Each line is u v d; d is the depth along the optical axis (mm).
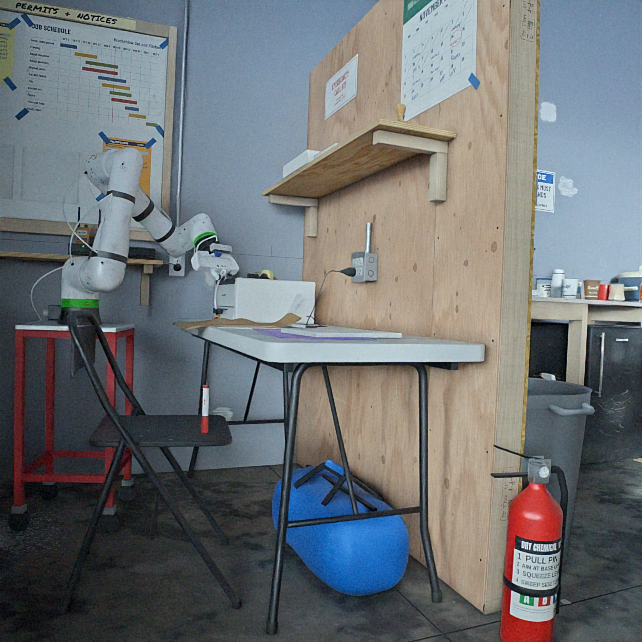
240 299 2304
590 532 2082
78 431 2520
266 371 2839
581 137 3560
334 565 1524
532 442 1699
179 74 2621
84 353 1387
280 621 1430
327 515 1597
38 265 2432
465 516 1568
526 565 1305
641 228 3794
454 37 1665
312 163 2044
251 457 2827
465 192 1607
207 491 2420
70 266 1985
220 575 1475
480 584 1495
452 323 1654
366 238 2141
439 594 1547
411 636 1380
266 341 1275
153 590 1557
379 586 1546
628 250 3753
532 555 1299
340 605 1521
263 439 2847
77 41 2434
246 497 2366
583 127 3563
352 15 2936
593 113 3592
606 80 3628
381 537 1550
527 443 1701
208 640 1331
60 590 1525
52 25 2393
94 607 1449
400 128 1588
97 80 2473
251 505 2273
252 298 2326
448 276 1678
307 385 2772
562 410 1638
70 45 2424
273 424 2864
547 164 3461
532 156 1485
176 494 2364
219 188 2715
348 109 2389
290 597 1555
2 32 2321
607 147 3649
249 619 1433
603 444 2936
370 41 2203
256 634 1367
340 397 2397
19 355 1881
